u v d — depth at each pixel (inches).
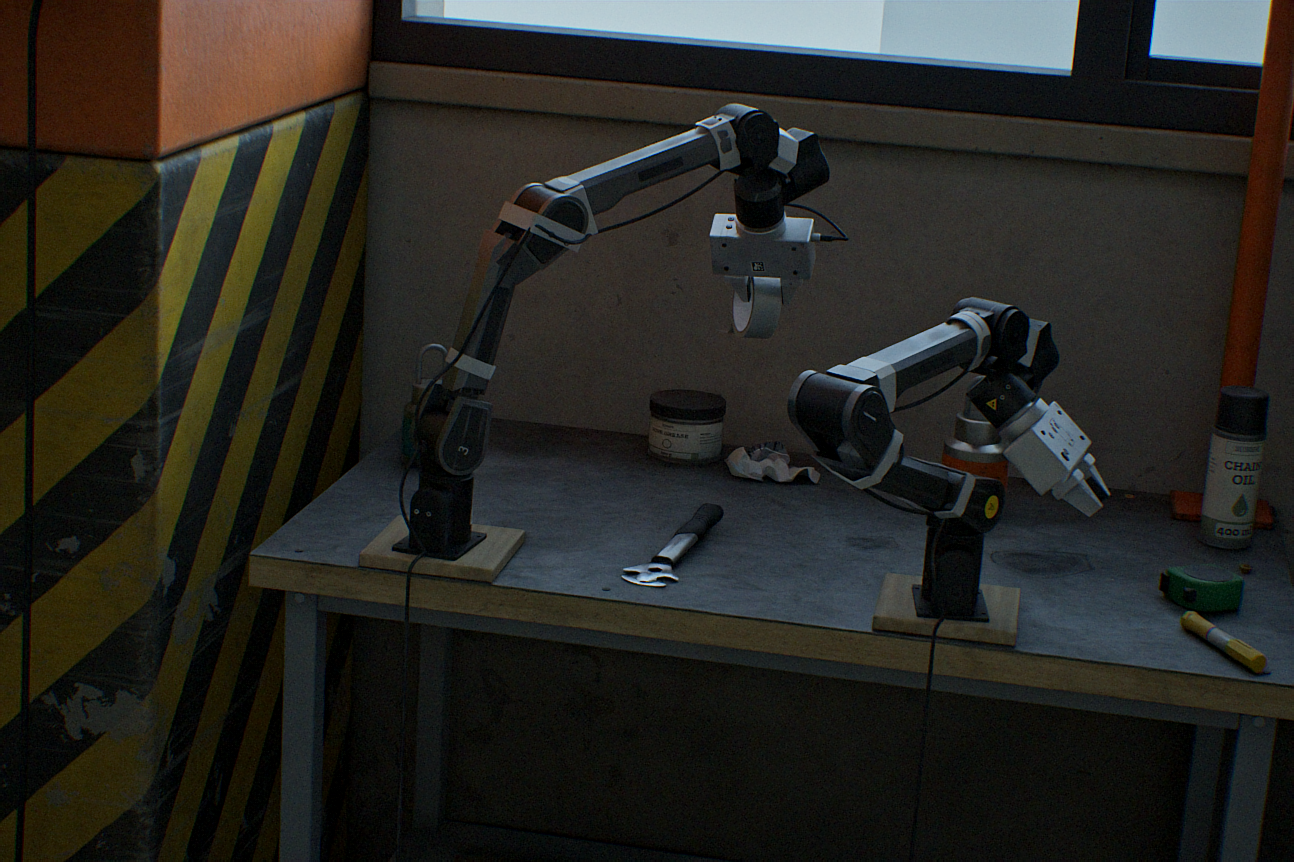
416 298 132.25
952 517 99.95
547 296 130.70
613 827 138.06
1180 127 121.13
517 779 138.51
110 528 105.32
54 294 102.99
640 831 137.78
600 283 129.91
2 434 105.21
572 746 137.27
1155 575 111.28
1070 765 131.53
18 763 109.31
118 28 99.34
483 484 118.77
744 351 129.26
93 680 107.43
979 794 133.03
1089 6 120.66
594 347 130.91
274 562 105.88
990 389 101.57
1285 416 124.32
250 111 111.02
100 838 109.45
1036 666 100.04
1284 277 122.53
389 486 117.41
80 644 107.10
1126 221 123.41
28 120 101.19
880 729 133.23
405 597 105.04
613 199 106.14
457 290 131.65
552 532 111.83
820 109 123.72
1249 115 120.30
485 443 105.37
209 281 108.21
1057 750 131.46
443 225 130.86
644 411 131.27
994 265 125.36
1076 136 121.46
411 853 132.41
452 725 138.46
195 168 104.94
